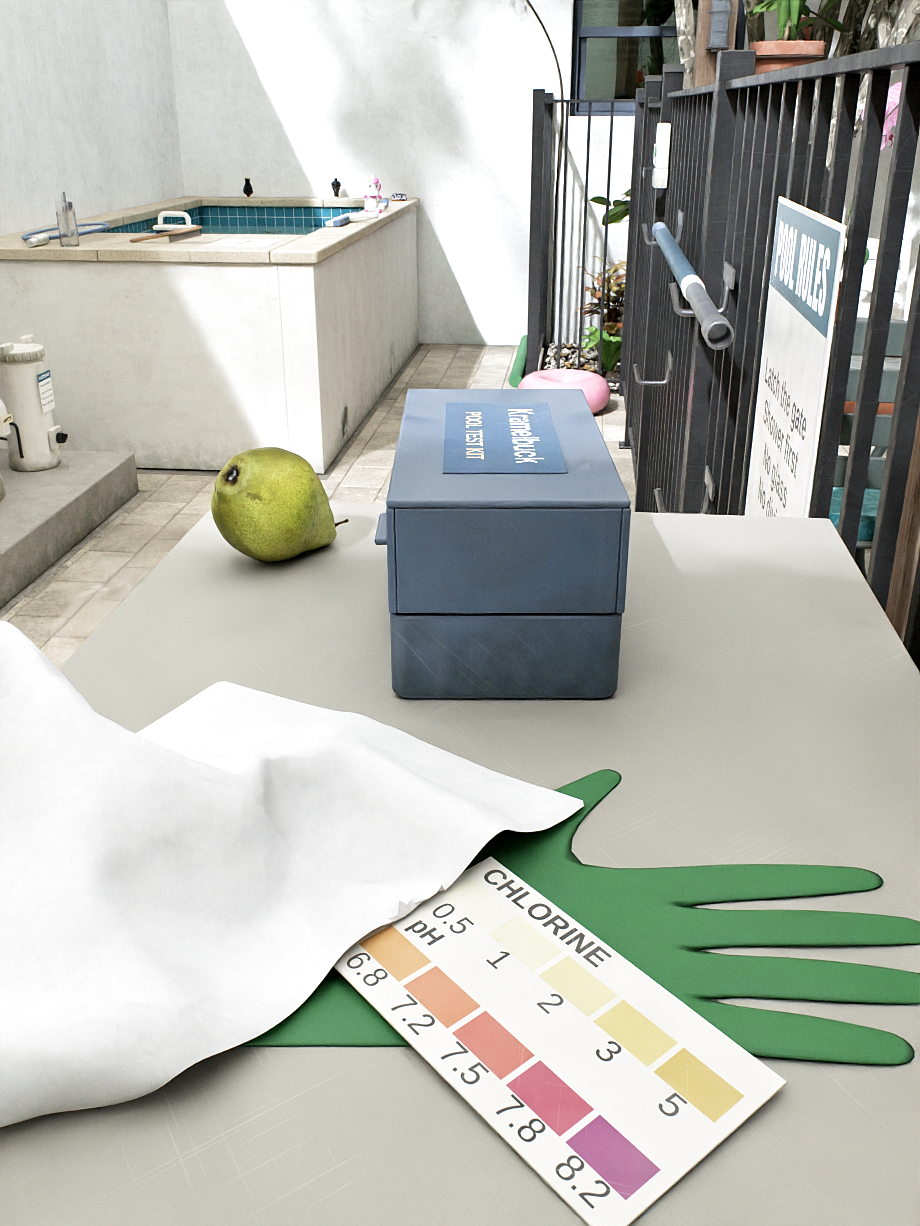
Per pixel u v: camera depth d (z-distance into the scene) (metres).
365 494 3.747
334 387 4.070
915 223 5.660
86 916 0.341
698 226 2.030
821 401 0.908
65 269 3.765
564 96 5.598
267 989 0.354
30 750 0.380
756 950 0.379
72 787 0.369
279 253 3.650
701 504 1.780
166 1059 0.313
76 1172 0.300
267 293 3.725
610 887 0.408
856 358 2.260
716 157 1.668
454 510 0.500
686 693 0.546
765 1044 0.338
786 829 0.443
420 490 0.511
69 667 0.572
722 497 1.562
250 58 5.682
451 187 5.828
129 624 0.620
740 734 0.510
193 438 3.958
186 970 0.348
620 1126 0.310
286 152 5.845
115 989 0.324
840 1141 0.309
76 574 3.104
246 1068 0.333
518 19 5.482
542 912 0.385
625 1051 0.333
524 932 0.377
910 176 0.745
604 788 0.467
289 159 5.857
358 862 0.410
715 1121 0.311
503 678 0.534
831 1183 0.297
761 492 1.171
